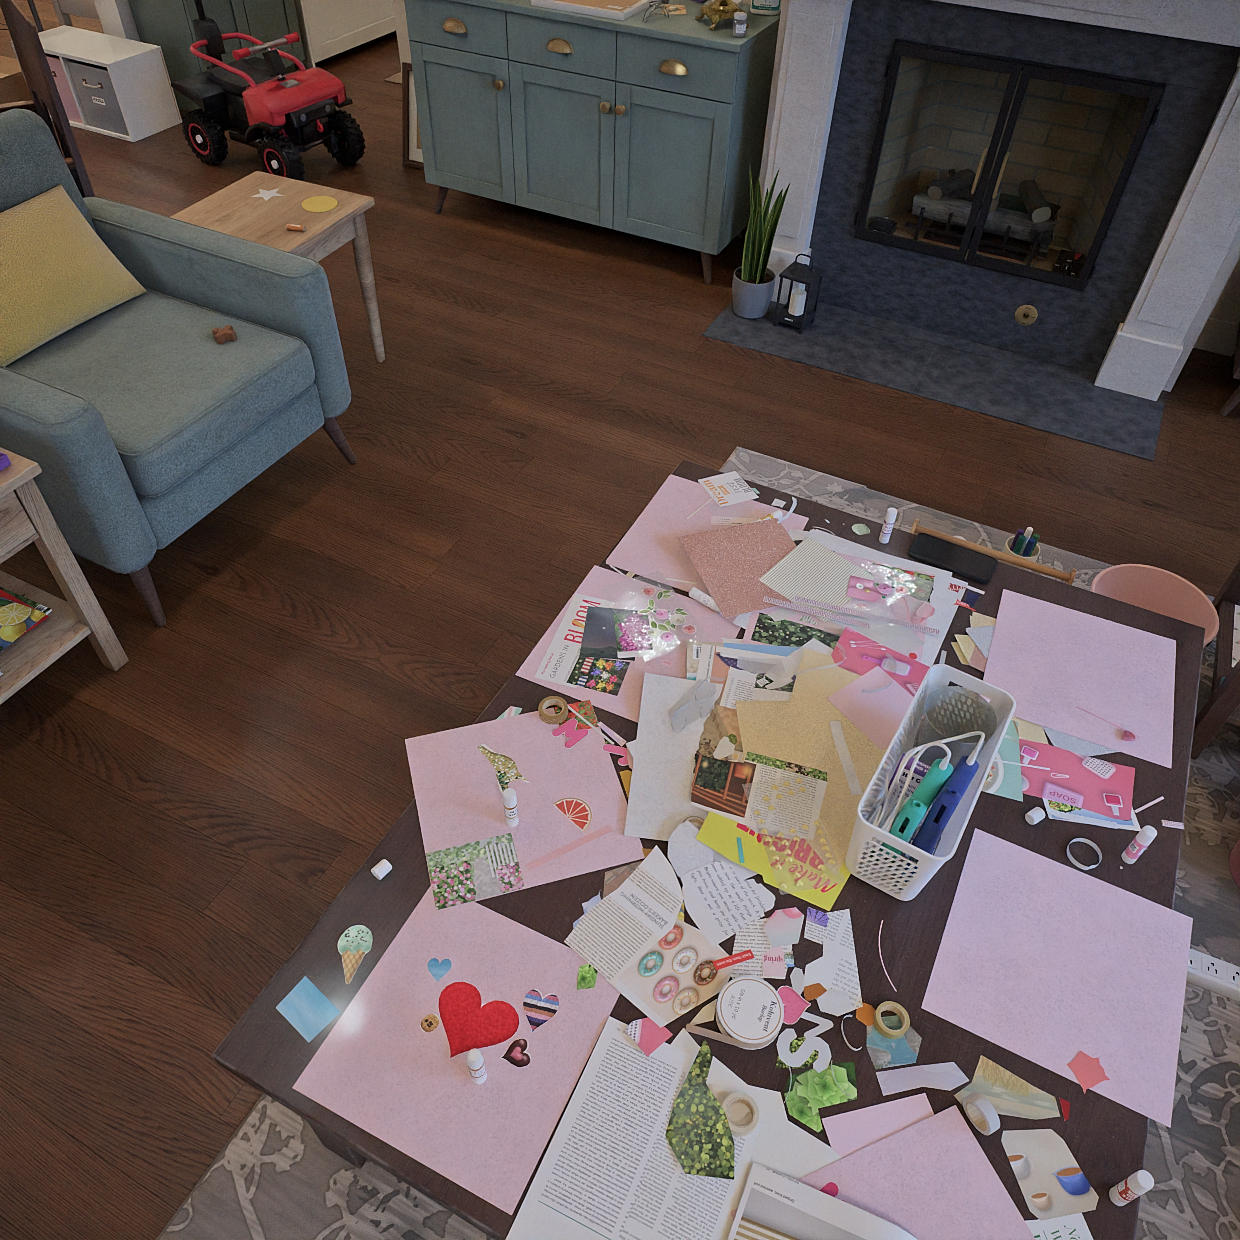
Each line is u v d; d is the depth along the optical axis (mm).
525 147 3511
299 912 1778
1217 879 1868
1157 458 2852
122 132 4345
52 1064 1580
